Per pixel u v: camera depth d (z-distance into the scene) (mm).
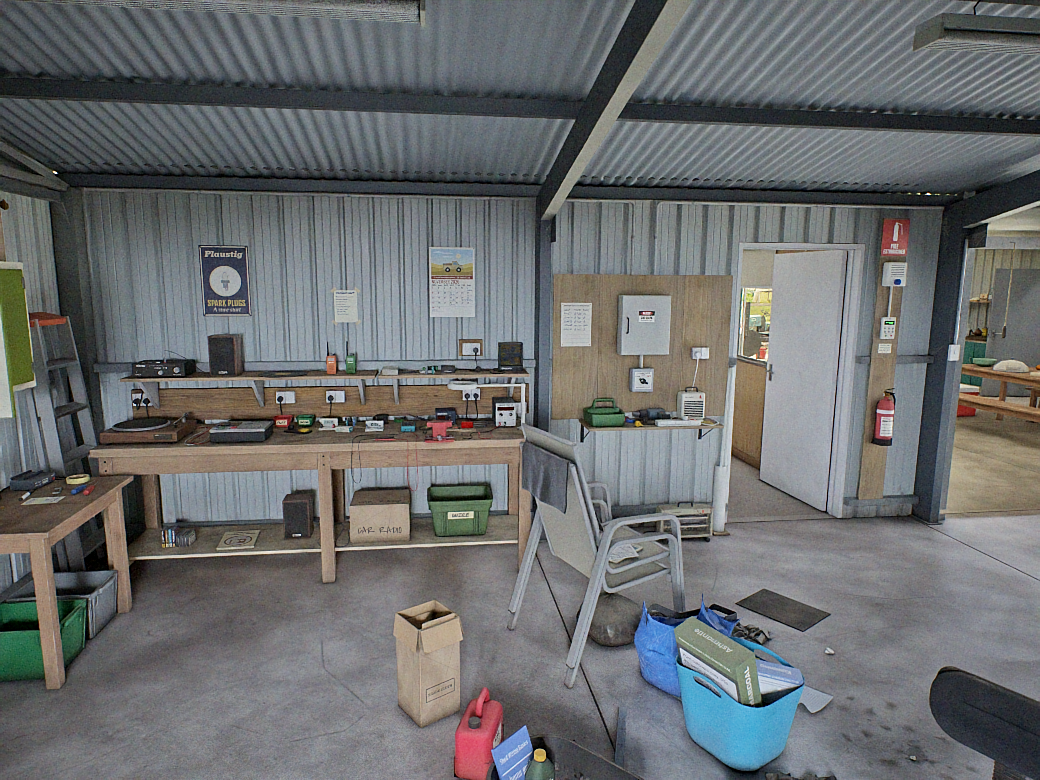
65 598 3321
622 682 3060
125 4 1962
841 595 3927
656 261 4711
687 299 4700
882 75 3117
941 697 1922
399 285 4521
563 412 4714
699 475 5014
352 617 3638
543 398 4558
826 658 3266
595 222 4627
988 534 4899
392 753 2592
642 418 4635
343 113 3390
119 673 3108
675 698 2945
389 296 4513
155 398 4294
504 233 4547
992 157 4175
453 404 4616
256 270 4378
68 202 4051
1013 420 9021
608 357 4693
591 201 4500
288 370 4531
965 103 3417
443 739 2673
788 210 4775
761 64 2998
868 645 3385
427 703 2742
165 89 3013
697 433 4958
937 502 5085
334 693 2966
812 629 3539
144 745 2628
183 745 2630
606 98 2745
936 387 5010
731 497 5712
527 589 3981
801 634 3488
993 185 4716
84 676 3083
